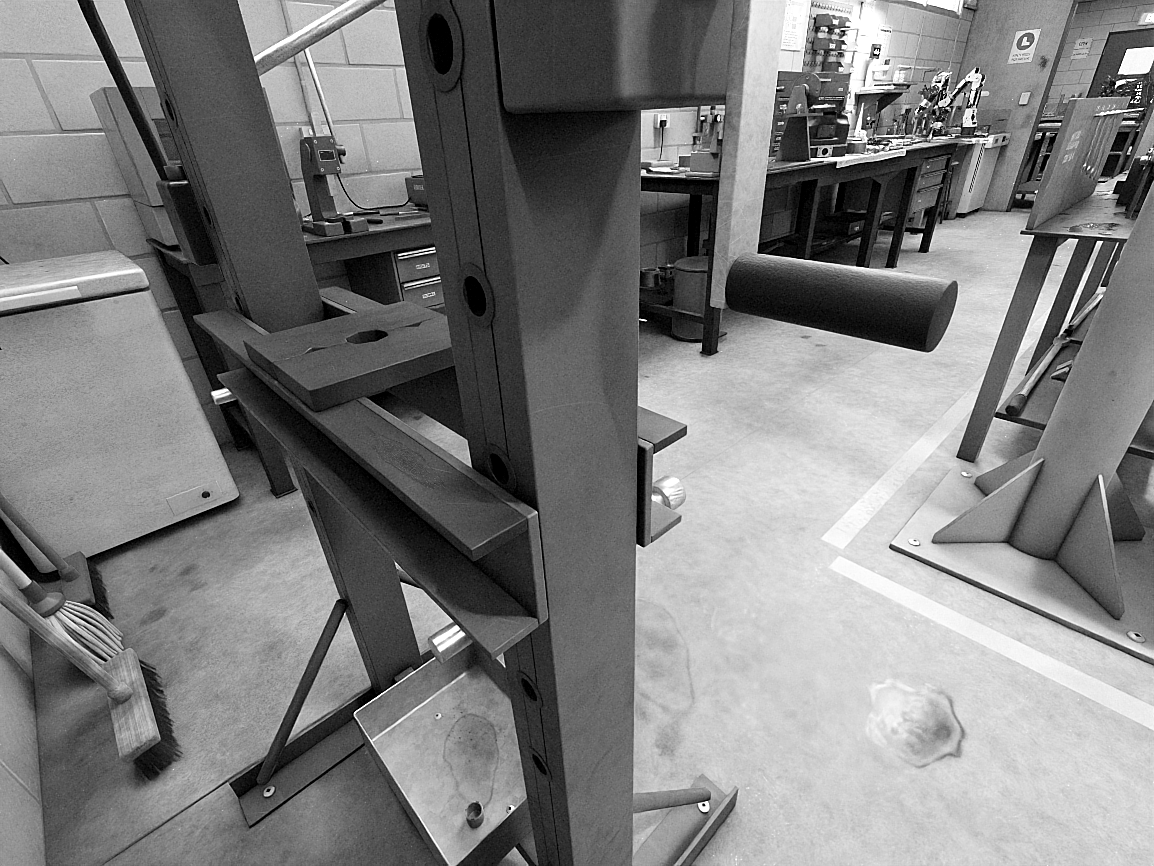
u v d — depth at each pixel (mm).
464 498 370
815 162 3138
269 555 1751
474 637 384
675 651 1372
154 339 1643
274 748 1075
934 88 4331
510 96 240
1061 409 1431
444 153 290
